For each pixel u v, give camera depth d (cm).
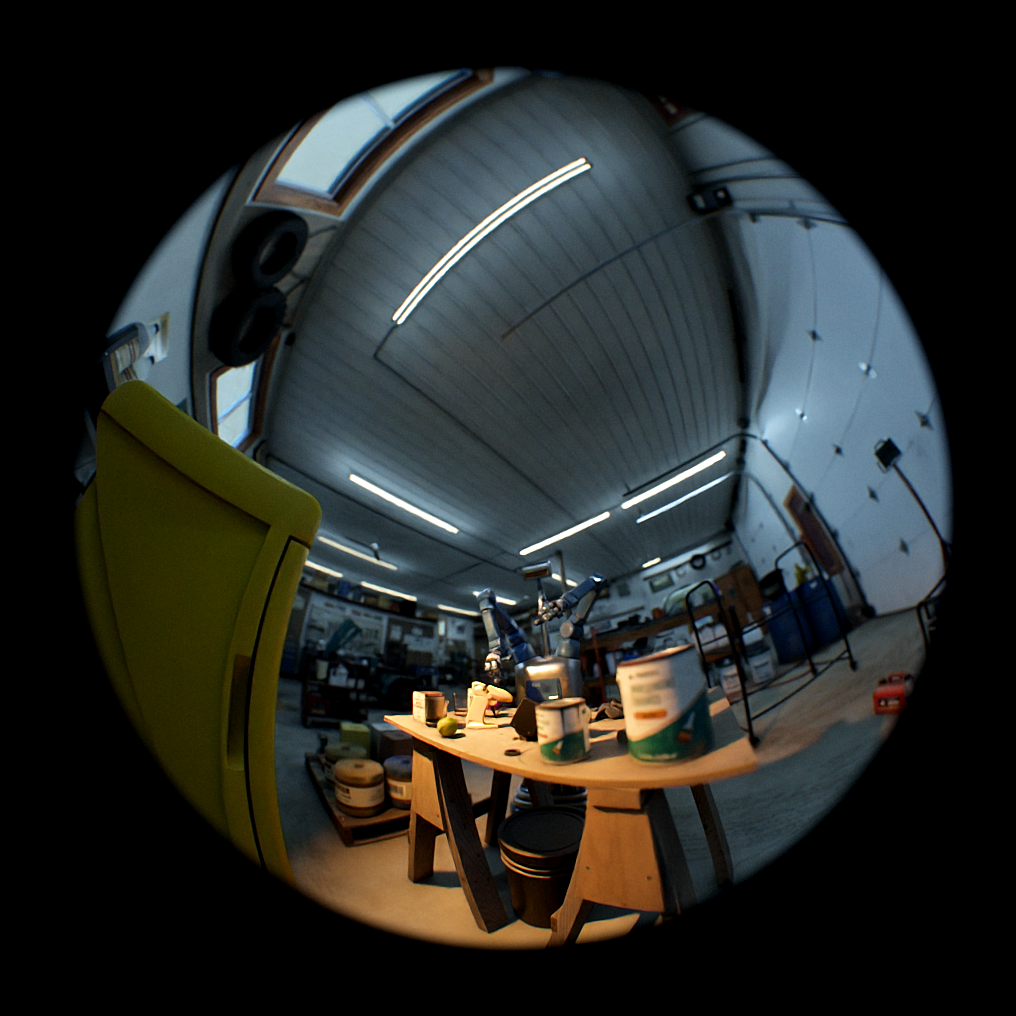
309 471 318.8
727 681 161.9
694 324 177.8
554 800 57.5
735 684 152.7
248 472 32.7
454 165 63.1
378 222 94.7
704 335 185.7
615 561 700.4
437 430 293.0
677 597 288.4
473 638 1168.4
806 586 149.1
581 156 55.1
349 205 64.5
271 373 161.2
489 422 292.4
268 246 42.9
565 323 194.4
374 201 76.4
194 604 16.4
